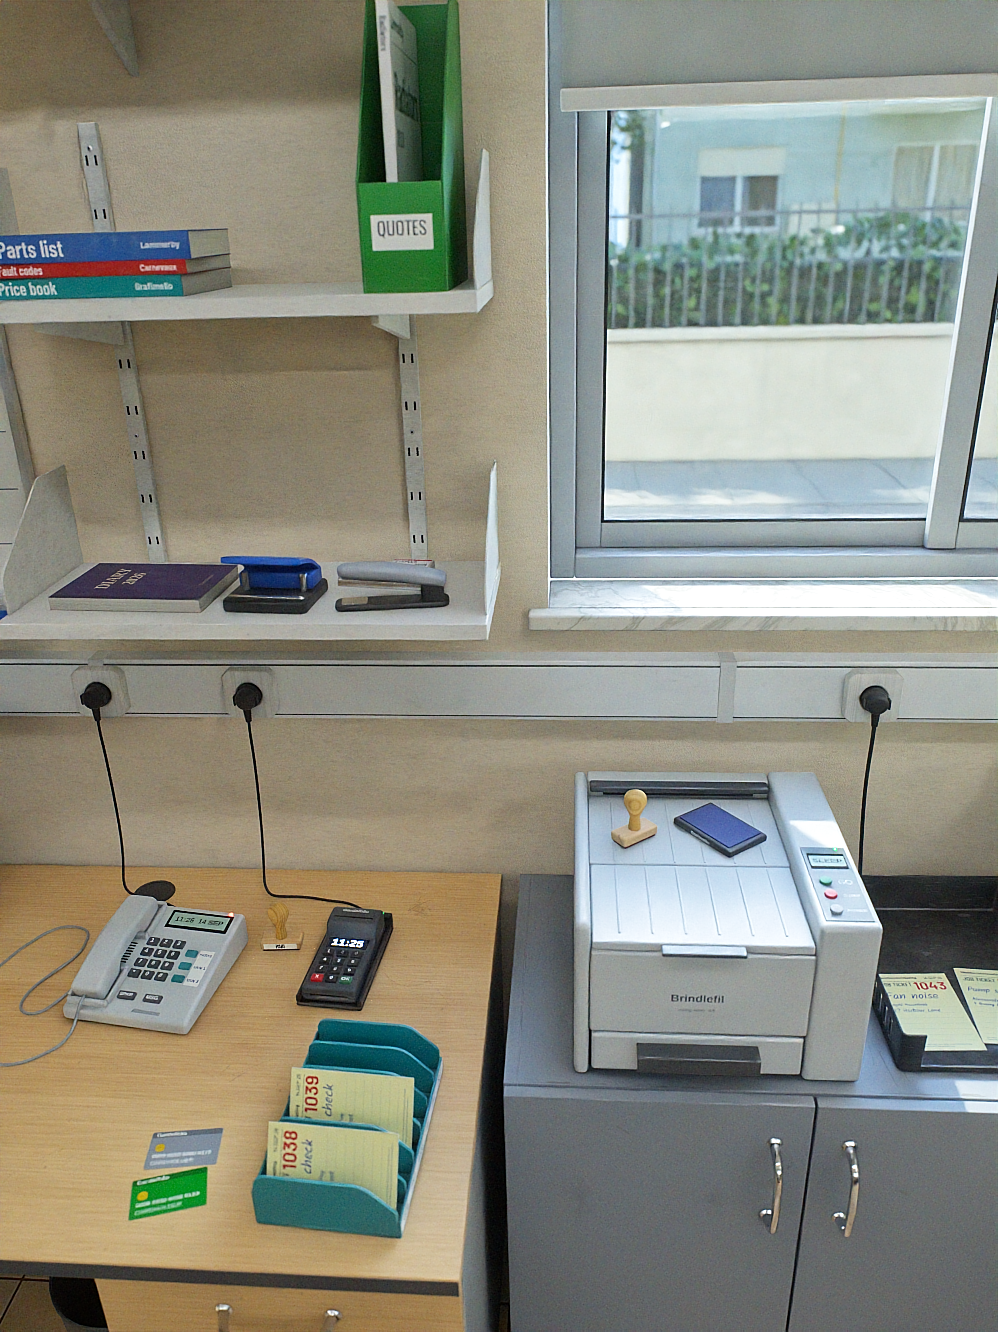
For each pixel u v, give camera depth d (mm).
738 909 1289
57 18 1289
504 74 1280
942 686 1524
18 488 1530
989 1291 1384
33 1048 1397
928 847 1682
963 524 1614
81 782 1745
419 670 1573
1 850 1814
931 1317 1413
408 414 1445
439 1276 1081
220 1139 1249
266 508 1528
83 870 1782
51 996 1491
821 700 1547
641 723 1628
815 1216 1350
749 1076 1319
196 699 1620
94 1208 1167
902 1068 1315
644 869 1372
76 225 1386
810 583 1627
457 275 1231
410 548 1537
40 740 1717
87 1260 1108
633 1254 1403
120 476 1523
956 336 1508
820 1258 1381
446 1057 1363
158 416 1483
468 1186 1182
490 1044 1550
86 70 1310
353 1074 1209
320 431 1476
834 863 1318
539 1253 1415
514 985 1487
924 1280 1384
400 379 1427
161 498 1533
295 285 1337
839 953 1218
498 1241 1744
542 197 1333
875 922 1211
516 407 1443
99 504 1543
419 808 1719
